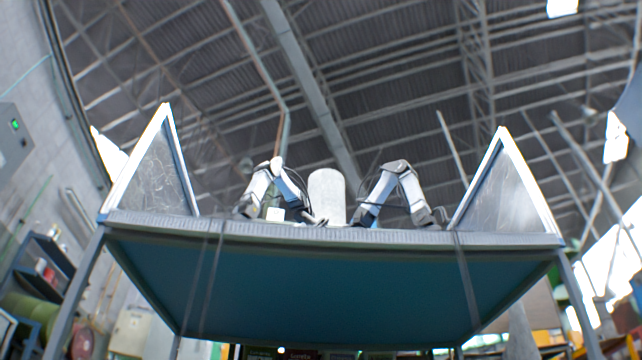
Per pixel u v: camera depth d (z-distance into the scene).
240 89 11.488
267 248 0.921
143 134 1.216
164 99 11.419
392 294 1.172
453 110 11.433
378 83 11.188
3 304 2.049
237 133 12.845
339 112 11.990
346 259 0.941
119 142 13.290
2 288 2.092
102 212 0.946
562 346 2.069
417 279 1.090
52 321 2.126
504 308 1.232
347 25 9.611
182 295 1.252
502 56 10.115
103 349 3.834
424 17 9.375
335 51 10.410
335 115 12.071
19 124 1.862
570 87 10.283
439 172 12.998
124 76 10.529
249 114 12.318
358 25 9.610
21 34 2.167
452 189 13.429
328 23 9.553
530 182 1.160
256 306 1.280
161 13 8.793
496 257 0.937
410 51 10.294
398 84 11.167
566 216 13.613
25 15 2.158
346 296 1.186
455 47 10.076
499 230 1.404
